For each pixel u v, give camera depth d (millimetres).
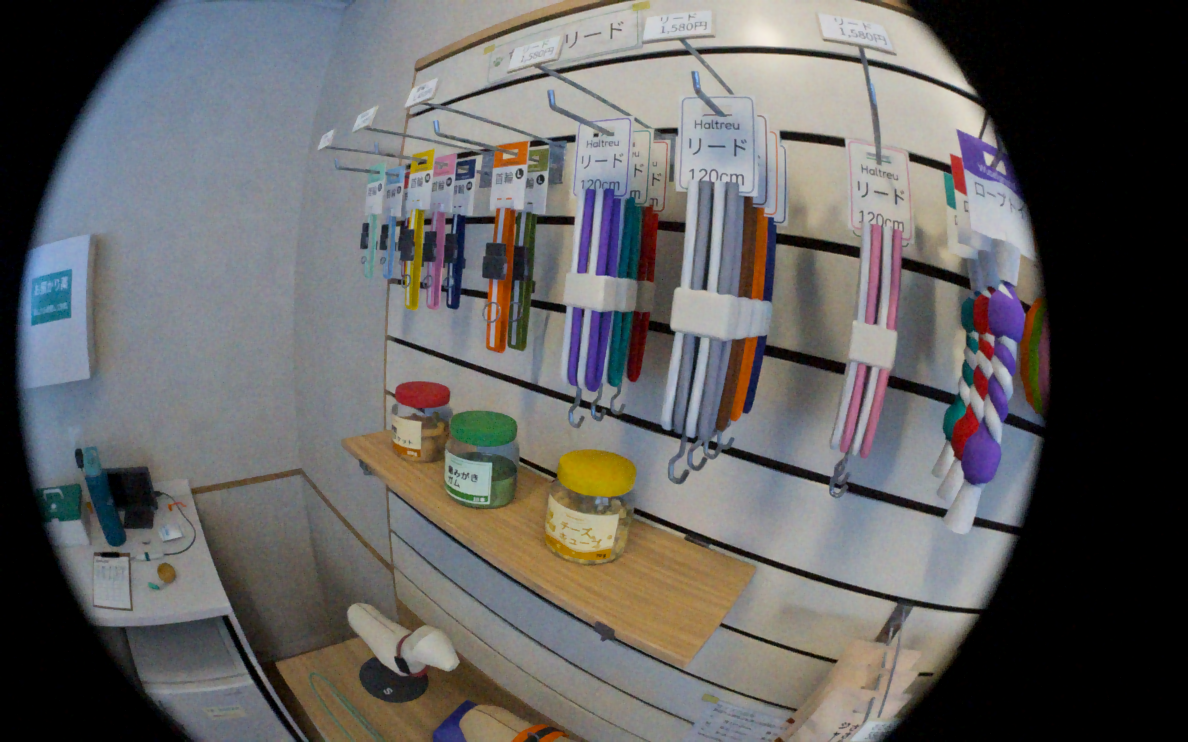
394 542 874
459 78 613
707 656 416
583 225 354
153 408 916
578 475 379
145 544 711
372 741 545
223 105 868
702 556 401
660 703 459
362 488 995
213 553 1093
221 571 1115
